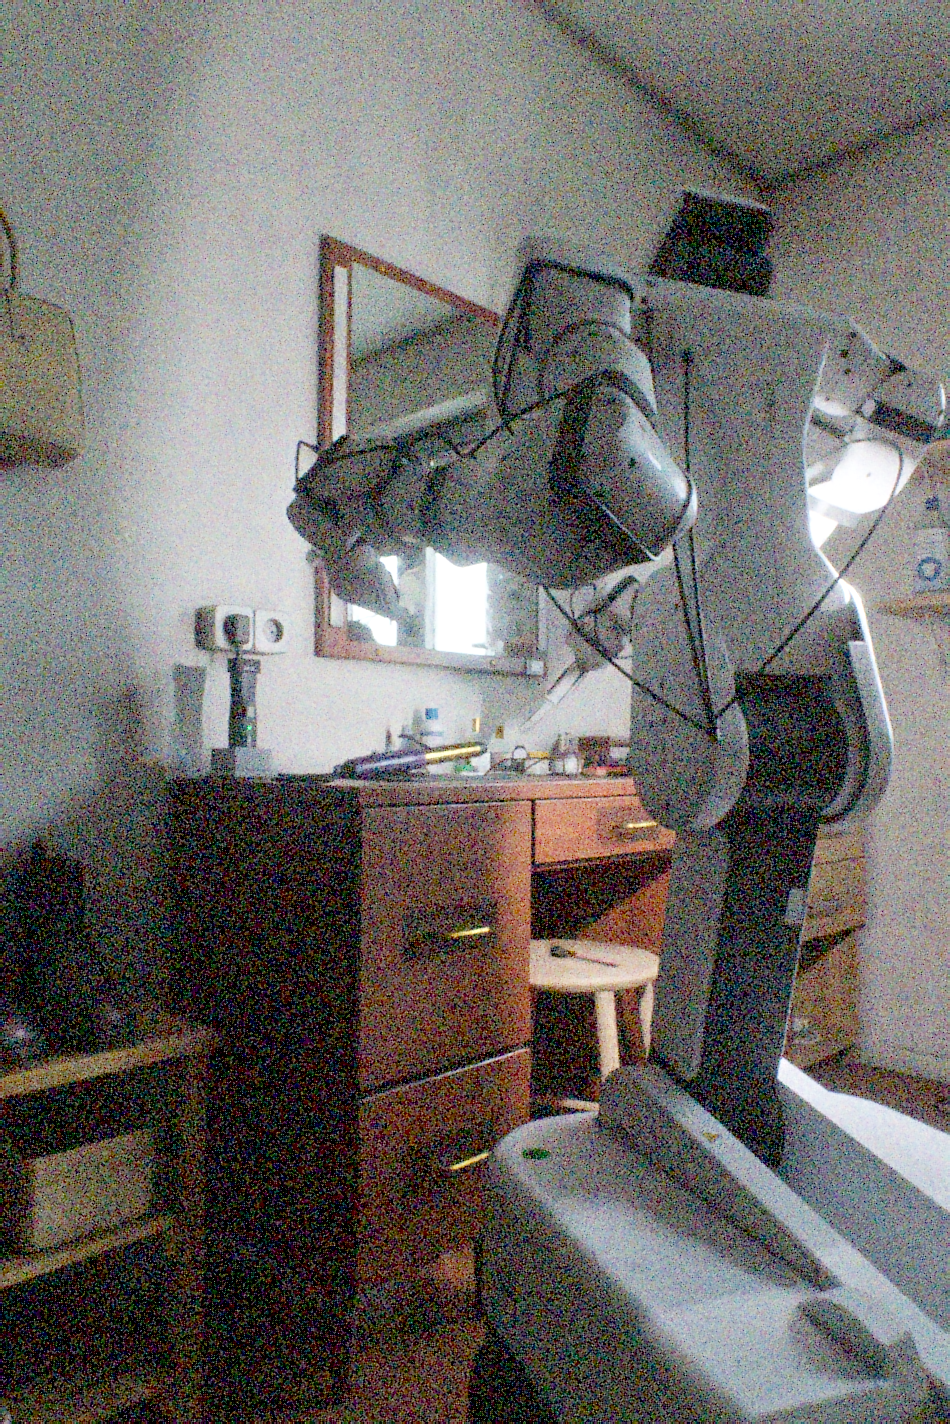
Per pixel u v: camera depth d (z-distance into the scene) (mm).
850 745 980
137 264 1475
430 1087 1258
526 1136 1072
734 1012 1016
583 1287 802
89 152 1427
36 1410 1095
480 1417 1051
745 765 938
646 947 1808
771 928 1009
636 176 2393
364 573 1123
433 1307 1420
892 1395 655
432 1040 1262
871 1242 938
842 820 1010
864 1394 650
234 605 1530
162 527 1493
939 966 2429
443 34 1940
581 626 1642
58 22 1399
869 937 2552
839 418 1163
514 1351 924
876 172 2608
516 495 772
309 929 1243
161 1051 1126
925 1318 722
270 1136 1287
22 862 1300
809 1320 728
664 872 1786
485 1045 1330
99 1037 1086
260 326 1625
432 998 1264
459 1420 1181
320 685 1692
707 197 1086
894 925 2509
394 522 940
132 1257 1431
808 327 1068
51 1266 1051
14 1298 1315
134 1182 1136
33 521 1358
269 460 1631
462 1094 1297
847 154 2666
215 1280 1489
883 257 2587
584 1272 810
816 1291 767
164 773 1485
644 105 2424
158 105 1505
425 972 1257
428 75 1909
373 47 1812
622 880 1850
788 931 1018
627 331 887
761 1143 1046
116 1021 1105
